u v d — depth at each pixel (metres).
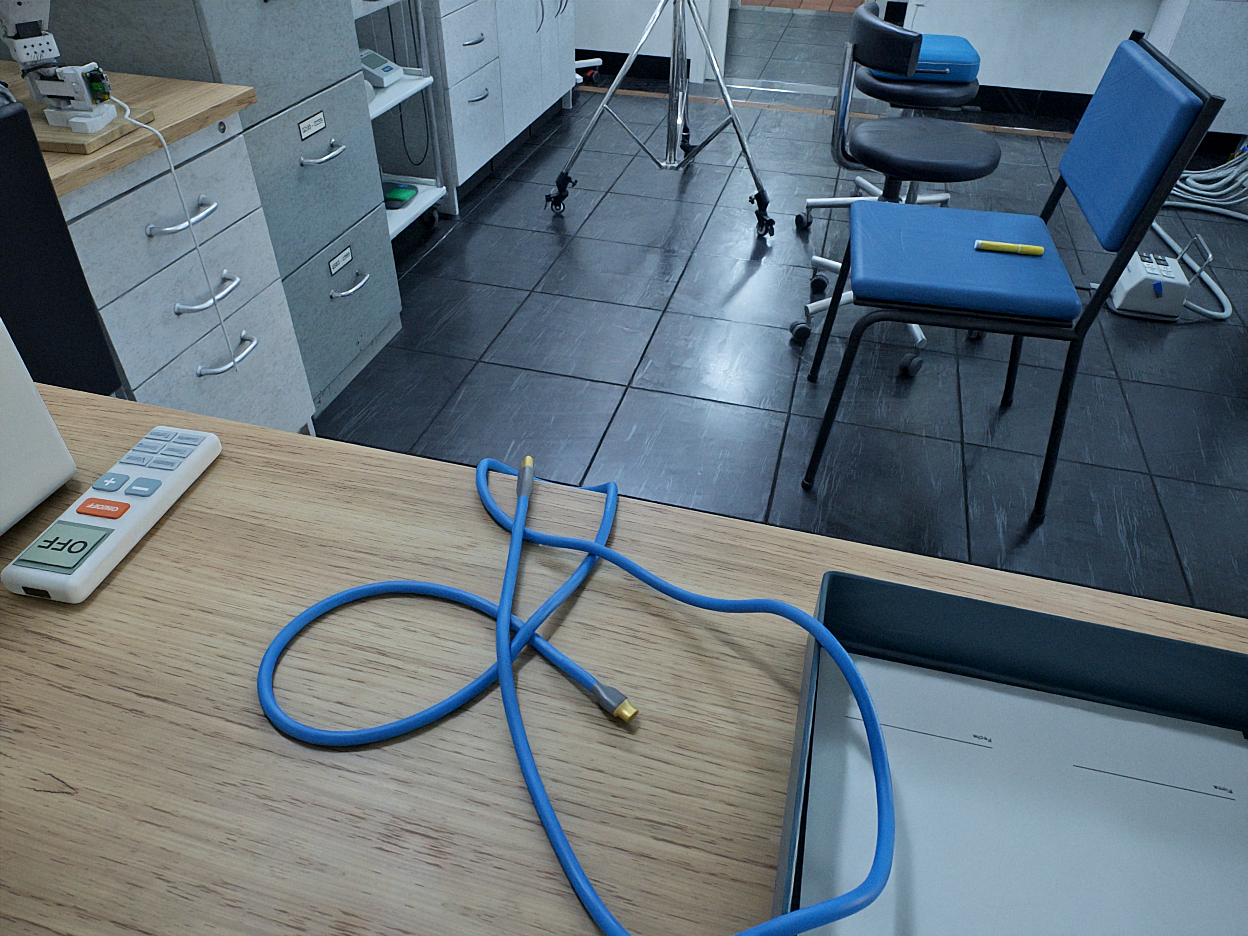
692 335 2.292
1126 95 1.450
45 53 1.194
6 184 0.959
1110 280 1.403
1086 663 0.431
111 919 0.352
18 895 0.359
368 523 0.541
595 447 1.902
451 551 0.523
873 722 0.379
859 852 0.373
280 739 0.419
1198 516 1.759
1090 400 2.085
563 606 0.490
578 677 0.441
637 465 1.855
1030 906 0.356
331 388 2.008
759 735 0.426
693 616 0.486
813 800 0.392
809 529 1.707
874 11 1.964
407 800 0.396
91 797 0.394
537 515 0.549
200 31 1.433
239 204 1.507
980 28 3.739
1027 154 3.468
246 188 1.517
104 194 1.227
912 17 3.776
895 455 1.899
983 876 0.366
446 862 0.373
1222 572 1.634
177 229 1.323
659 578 0.494
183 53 1.465
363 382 2.087
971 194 3.123
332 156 1.760
